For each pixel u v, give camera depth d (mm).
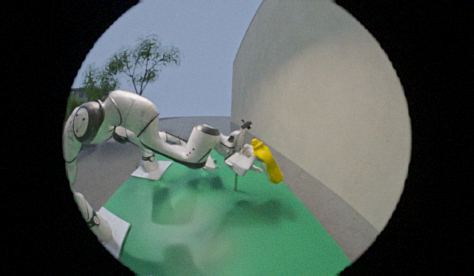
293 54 572
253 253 205
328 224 292
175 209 384
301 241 216
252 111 1687
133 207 282
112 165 1401
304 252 155
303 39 400
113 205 201
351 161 281
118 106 132
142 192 416
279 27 570
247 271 123
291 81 691
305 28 315
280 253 186
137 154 2360
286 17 395
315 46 342
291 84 699
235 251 216
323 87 416
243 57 2067
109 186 789
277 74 868
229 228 329
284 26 499
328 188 391
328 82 370
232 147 385
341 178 323
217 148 400
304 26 309
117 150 2299
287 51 626
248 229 325
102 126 104
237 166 317
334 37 171
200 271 105
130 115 162
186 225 309
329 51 268
